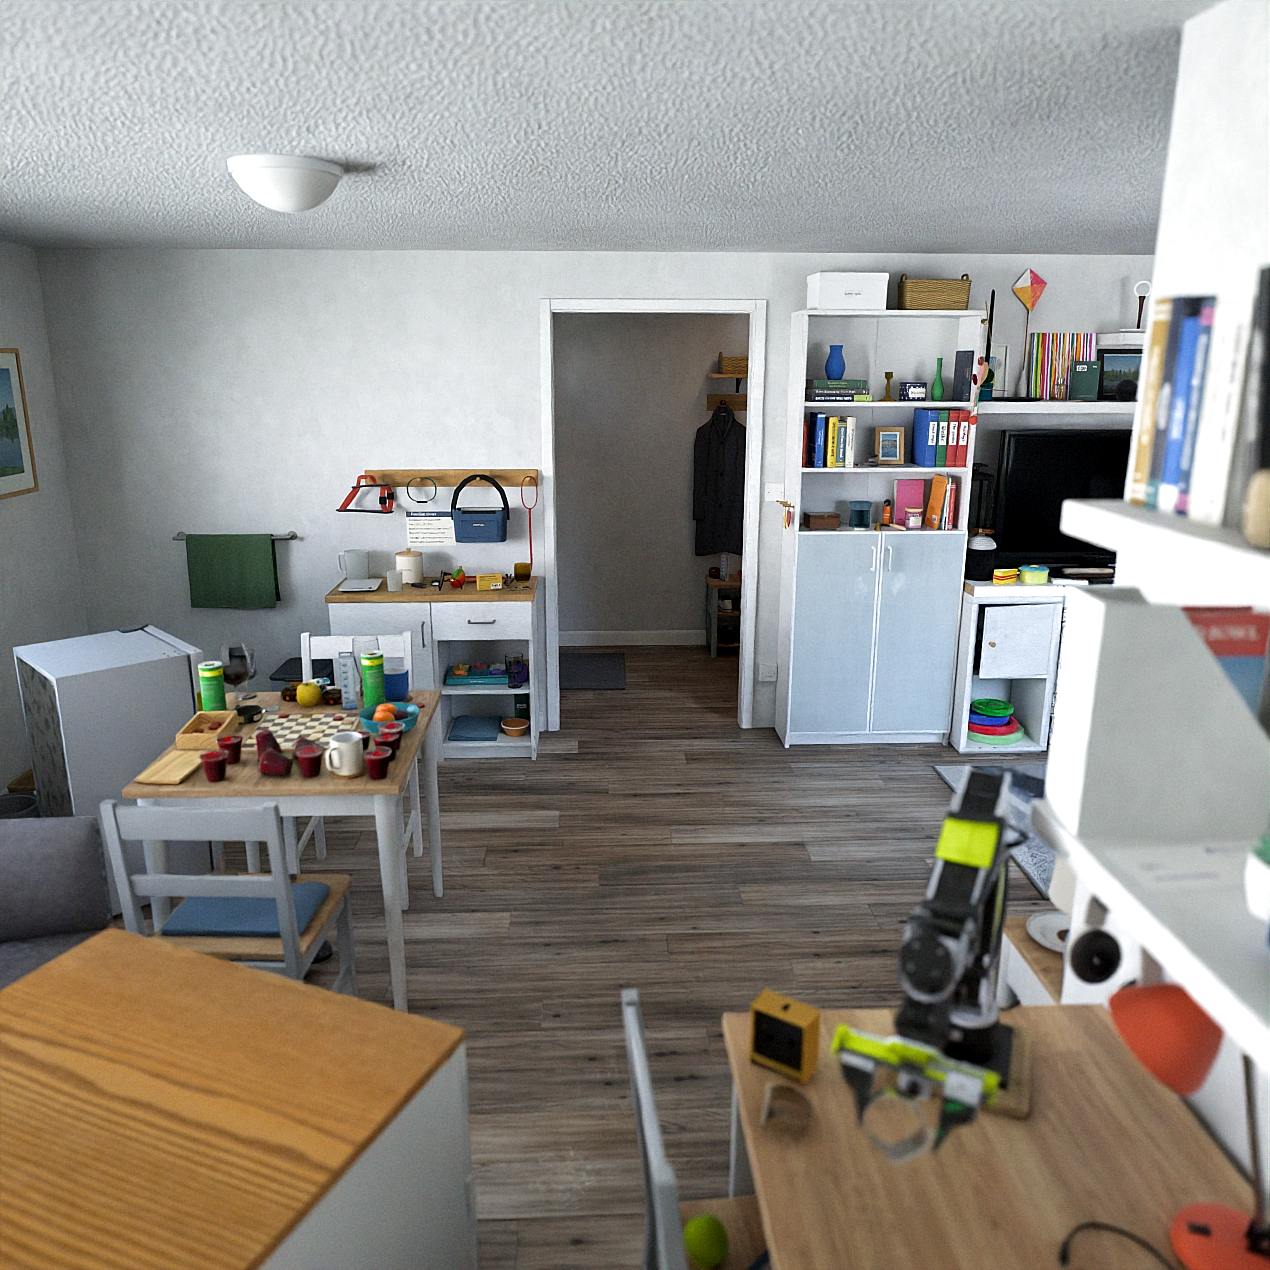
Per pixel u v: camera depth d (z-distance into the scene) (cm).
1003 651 463.6
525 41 159.1
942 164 256.2
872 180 278.6
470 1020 286.0
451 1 141.6
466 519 468.9
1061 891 200.4
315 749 267.7
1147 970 128.9
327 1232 130.5
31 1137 136.3
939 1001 121.0
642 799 431.4
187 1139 136.0
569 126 216.0
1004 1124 145.1
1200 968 103.3
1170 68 172.9
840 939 326.6
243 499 476.9
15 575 427.4
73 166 261.1
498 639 456.2
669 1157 236.8
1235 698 126.8
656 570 657.3
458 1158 160.8
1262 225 133.3
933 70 174.4
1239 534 105.9
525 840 394.1
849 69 173.9
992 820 136.4
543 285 458.3
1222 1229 124.4
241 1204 125.5
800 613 471.3
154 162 255.7
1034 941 225.7
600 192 299.0
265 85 184.6
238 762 276.1
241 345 459.3
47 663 325.8
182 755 276.9
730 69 174.0
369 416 469.7
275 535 481.8
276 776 266.8
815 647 475.9
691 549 654.7
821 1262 122.7
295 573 486.9
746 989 300.4
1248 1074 117.2
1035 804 141.3
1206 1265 120.0
